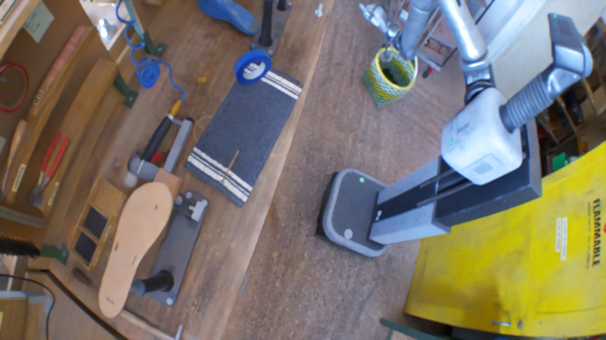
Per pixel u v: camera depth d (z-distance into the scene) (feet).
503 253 2.329
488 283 2.442
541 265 1.463
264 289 4.770
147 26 2.545
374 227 4.156
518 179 1.257
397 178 5.447
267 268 4.891
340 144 5.659
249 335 4.496
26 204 1.582
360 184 4.562
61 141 1.769
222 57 2.895
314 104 5.936
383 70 6.318
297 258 4.950
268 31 2.719
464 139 1.573
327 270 4.878
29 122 1.354
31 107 1.348
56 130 1.776
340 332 4.495
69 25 1.519
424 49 5.749
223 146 2.563
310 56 2.924
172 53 2.916
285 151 2.573
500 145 1.219
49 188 1.652
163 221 1.383
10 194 1.184
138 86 2.781
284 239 5.058
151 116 2.668
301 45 2.971
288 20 3.093
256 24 2.978
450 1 1.353
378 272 4.844
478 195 1.787
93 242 2.227
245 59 2.402
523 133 1.264
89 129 2.388
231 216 2.384
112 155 2.535
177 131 2.620
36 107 1.350
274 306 4.673
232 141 2.579
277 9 3.097
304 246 5.020
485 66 1.448
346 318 4.579
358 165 5.523
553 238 1.364
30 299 1.751
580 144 3.099
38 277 1.970
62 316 1.999
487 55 1.405
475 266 2.896
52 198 1.647
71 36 1.570
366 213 4.406
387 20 2.303
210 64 2.865
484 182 1.605
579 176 1.030
